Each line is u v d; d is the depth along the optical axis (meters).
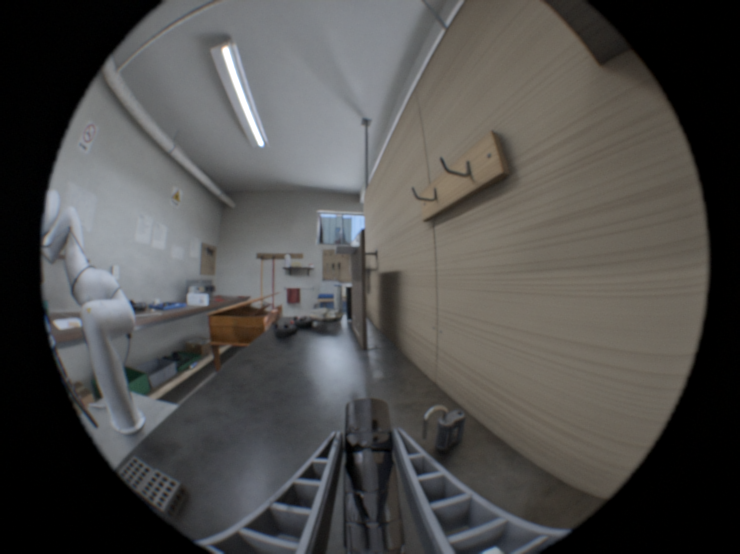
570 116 0.128
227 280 2.586
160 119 0.887
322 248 3.025
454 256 0.403
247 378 0.416
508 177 0.252
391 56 0.912
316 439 0.244
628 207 0.087
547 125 0.166
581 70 0.079
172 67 0.485
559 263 0.179
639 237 0.078
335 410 0.333
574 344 0.147
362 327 0.699
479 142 0.280
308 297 2.893
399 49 0.851
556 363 0.165
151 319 0.754
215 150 1.652
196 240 2.006
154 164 1.060
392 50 0.862
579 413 0.110
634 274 0.085
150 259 1.186
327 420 0.299
